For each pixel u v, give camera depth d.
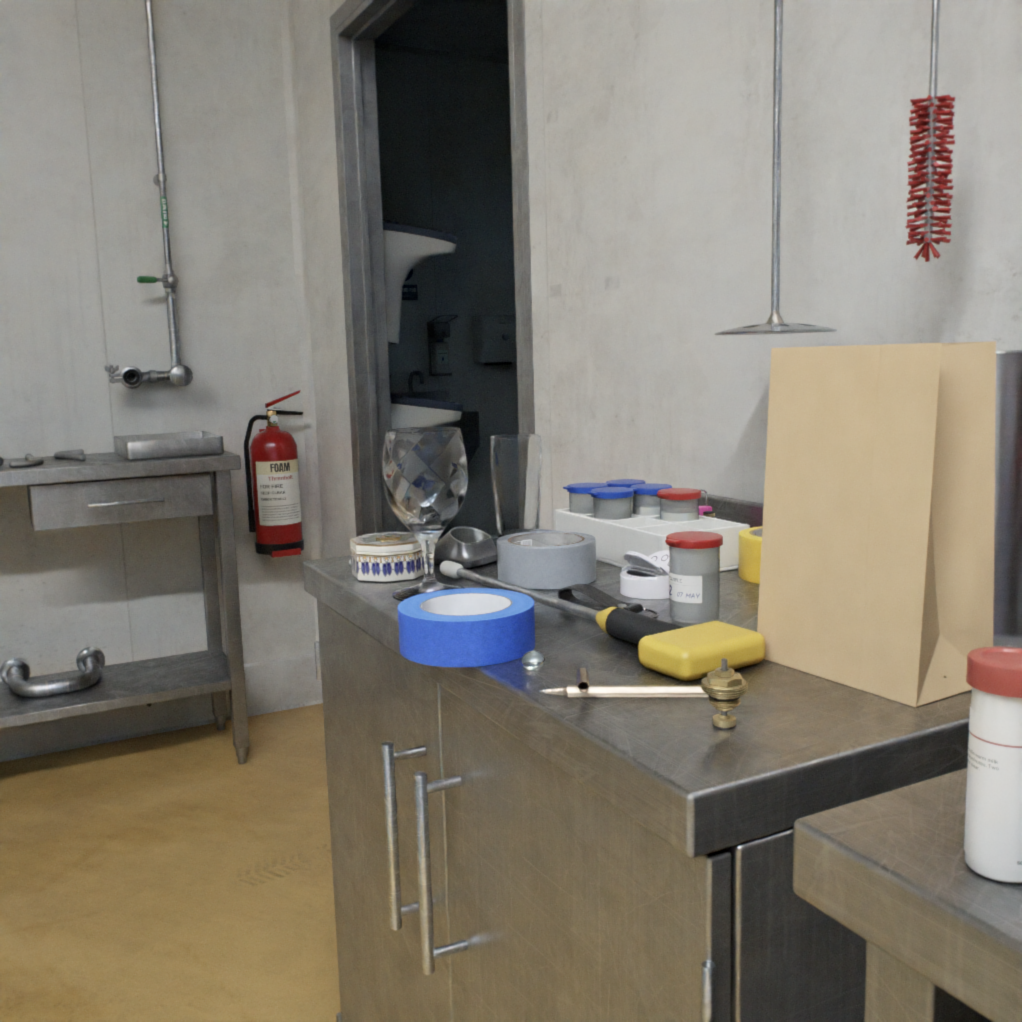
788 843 0.605
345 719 1.216
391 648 0.996
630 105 1.579
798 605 0.776
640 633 0.840
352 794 1.219
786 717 0.681
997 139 1.022
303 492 3.339
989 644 0.731
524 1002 0.827
